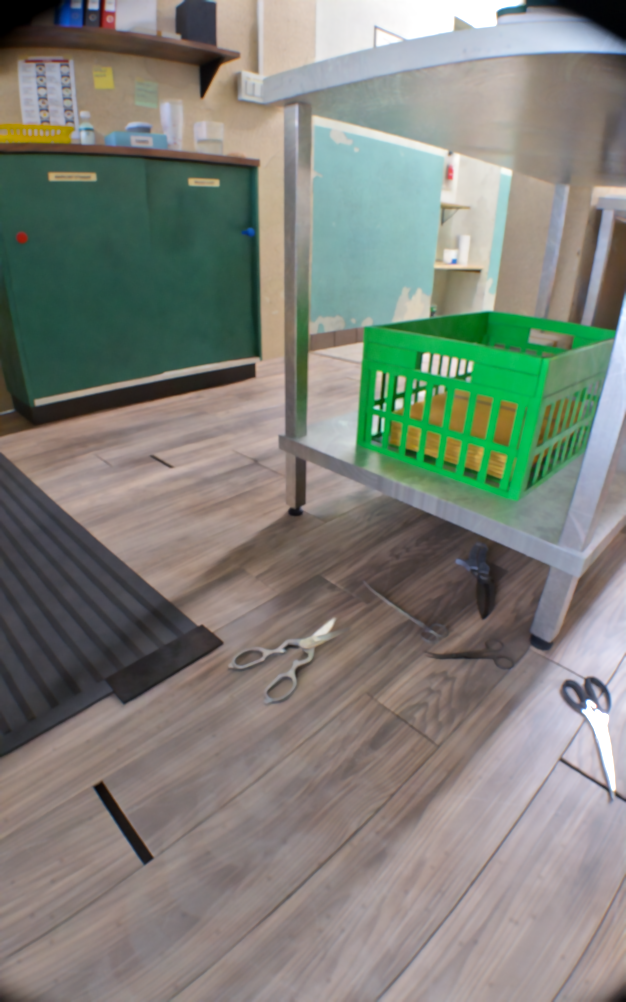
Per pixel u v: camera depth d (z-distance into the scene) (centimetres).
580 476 66.6
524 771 61.5
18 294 150.2
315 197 249.4
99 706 69.7
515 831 54.6
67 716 67.3
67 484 132.2
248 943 44.6
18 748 62.8
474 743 65.4
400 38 241.8
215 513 119.5
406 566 101.3
